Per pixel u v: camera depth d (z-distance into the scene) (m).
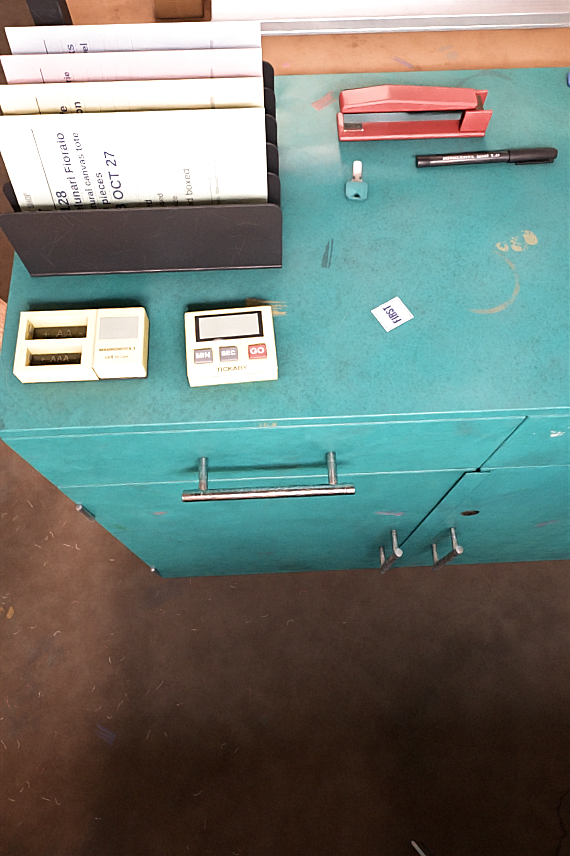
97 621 1.333
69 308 0.575
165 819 1.196
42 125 0.489
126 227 0.531
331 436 0.576
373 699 1.277
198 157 0.513
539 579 1.370
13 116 0.483
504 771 1.229
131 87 0.500
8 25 2.035
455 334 0.566
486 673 1.297
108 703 1.273
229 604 1.348
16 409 0.537
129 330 0.537
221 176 0.526
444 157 0.633
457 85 0.685
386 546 1.086
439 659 1.307
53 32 0.524
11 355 0.556
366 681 1.290
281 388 0.545
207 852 1.177
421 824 1.195
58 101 0.506
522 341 0.564
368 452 0.623
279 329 0.568
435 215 0.617
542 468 0.701
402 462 0.657
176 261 0.577
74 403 0.539
